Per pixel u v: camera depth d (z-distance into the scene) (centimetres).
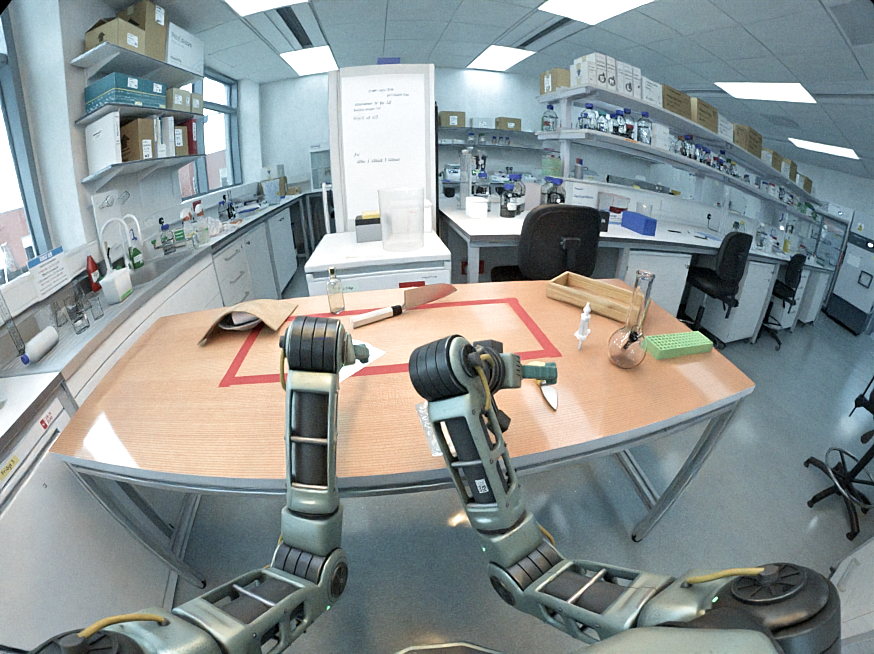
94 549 41.9
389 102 141.6
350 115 141.5
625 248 147.0
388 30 228.8
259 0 119.8
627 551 96.1
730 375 62.1
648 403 56.8
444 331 82.3
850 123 104.8
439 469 47.1
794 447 114.4
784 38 72.5
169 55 103.9
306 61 285.4
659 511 87.3
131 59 77.2
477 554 103.6
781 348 213.0
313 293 126.7
